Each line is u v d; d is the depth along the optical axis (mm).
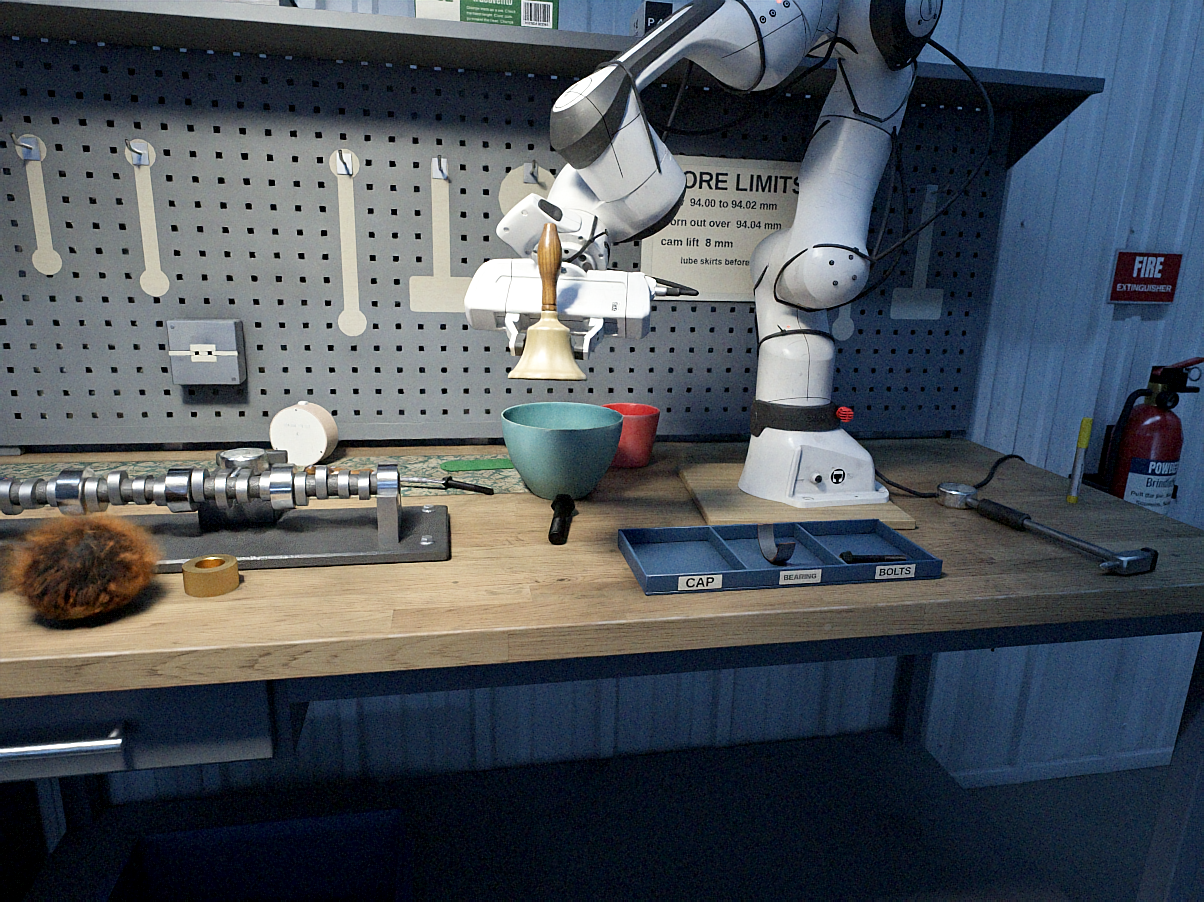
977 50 1520
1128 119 1612
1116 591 937
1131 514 1215
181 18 1046
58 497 887
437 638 781
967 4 1493
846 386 1590
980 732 1963
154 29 1108
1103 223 1668
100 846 1433
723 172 1427
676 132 1006
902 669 1814
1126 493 1690
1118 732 2028
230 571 849
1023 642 981
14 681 711
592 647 818
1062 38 1547
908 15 950
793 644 915
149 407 1343
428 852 1446
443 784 1629
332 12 1066
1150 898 1176
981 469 1444
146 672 733
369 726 1632
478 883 1380
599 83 849
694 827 1531
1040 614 923
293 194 1303
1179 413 1815
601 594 877
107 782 1548
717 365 1525
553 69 1284
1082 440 1239
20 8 1020
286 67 1254
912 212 1525
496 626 796
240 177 1281
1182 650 2020
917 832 1536
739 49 909
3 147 1251
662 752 1791
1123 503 1269
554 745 1731
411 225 1351
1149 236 1690
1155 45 1567
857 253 1031
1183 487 1891
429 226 1357
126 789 1561
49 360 1295
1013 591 921
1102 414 1792
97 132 1226
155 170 1255
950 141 1502
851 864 1451
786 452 1157
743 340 1522
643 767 1703
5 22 1093
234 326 1290
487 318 866
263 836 1271
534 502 1179
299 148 1287
